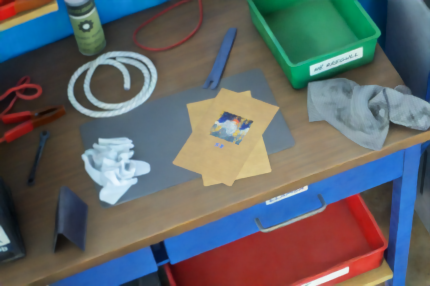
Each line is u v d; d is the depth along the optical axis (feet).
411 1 6.653
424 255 8.731
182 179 5.812
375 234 7.669
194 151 5.925
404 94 6.020
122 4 6.556
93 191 5.773
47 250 5.530
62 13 6.346
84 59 6.403
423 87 7.100
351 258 7.851
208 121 6.058
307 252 7.881
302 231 7.996
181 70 6.332
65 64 6.380
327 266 7.807
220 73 6.282
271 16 6.599
